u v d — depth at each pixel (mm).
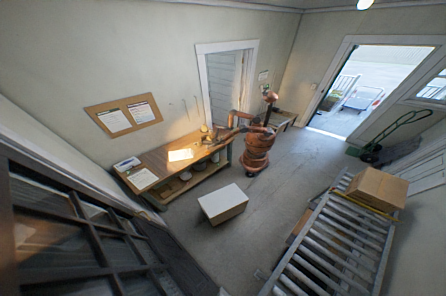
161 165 1753
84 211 583
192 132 2308
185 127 2187
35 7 835
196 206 2147
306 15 2404
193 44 1546
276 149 3122
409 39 1929
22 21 834
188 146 2032
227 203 1665
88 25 1002
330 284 995
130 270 504
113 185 1398
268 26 2098
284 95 3510
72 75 1091
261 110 3550
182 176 2157
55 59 994
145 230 1018
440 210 1182
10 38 840
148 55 1336
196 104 2031
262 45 2245
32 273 260
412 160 2156
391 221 1283
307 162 2806
